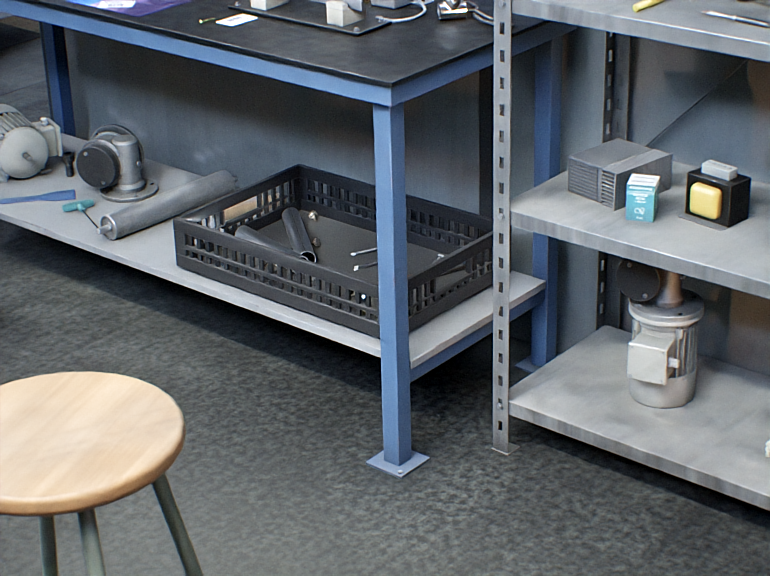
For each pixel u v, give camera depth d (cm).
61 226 373.0
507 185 294.7
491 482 310.2
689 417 306.7
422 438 325.7
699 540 290.9
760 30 257.5
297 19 310.7
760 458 292.8
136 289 392.9
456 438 325.4
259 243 348.6
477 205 357.7
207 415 336.5
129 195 386.5
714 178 287.0
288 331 370.4
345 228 364.5
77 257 411.1
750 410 308.4
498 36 284.1
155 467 201.2
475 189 356.5
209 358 359.4
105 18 320.1
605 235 285.5
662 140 320.3
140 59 414.4
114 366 357.2
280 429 330.5
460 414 334.0
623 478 310.3
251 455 321.6
